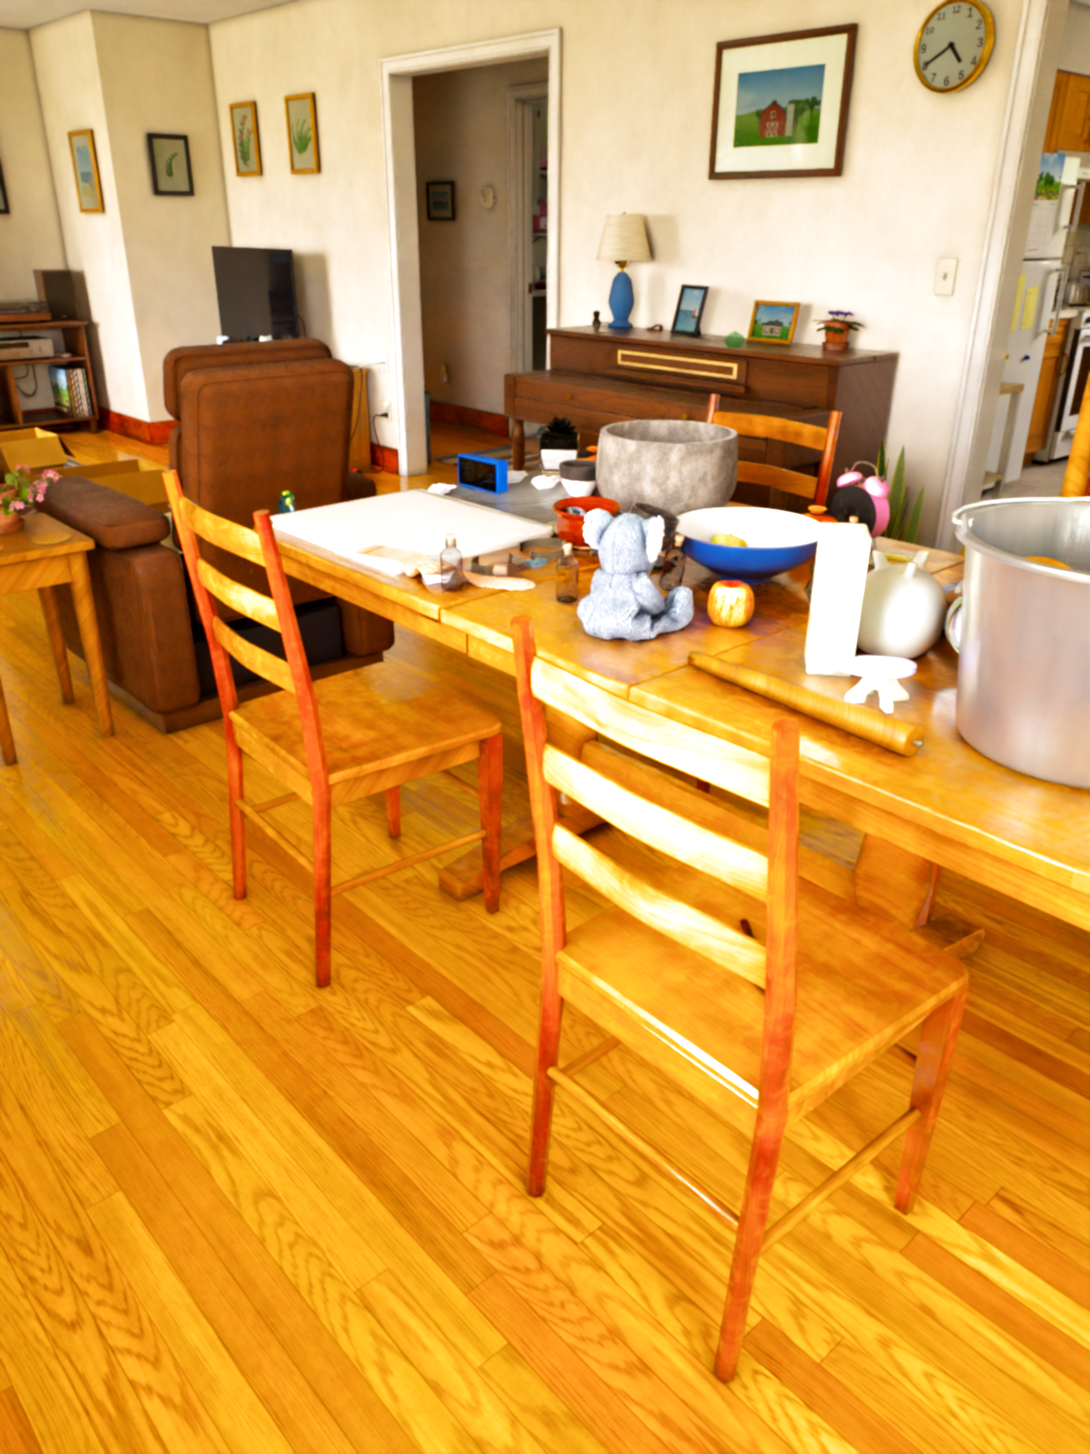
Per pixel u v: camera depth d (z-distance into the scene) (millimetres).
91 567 3070
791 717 1446
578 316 4922
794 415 3533
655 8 4169
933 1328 1454
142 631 2937
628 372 4228
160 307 6875
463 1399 1362
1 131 6857
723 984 1411
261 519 1686
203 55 6572
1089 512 1424
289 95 6066
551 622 1788
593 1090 1848
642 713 1115
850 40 3605
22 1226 1592
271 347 2889
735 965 1180
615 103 4436
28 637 3825
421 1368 1399
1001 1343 1435
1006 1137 1759
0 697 2853
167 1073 1878
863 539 1488
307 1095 1833
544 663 1244
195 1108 1805
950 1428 1333
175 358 2734
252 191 6685
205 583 2017
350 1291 1498
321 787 1925
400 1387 1376
